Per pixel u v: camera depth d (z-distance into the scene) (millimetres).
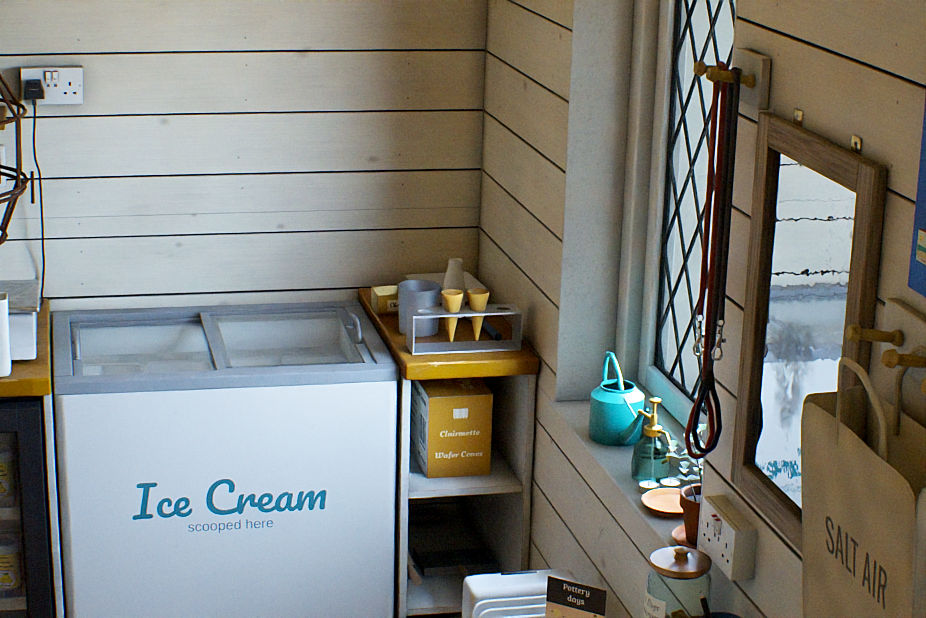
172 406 3808
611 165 3775
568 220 3782
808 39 2545
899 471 2260
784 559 2688
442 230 4491
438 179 4451
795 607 2651
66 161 4182
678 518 3289
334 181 4379
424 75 4370
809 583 2364
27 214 4189
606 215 3803
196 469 3861
